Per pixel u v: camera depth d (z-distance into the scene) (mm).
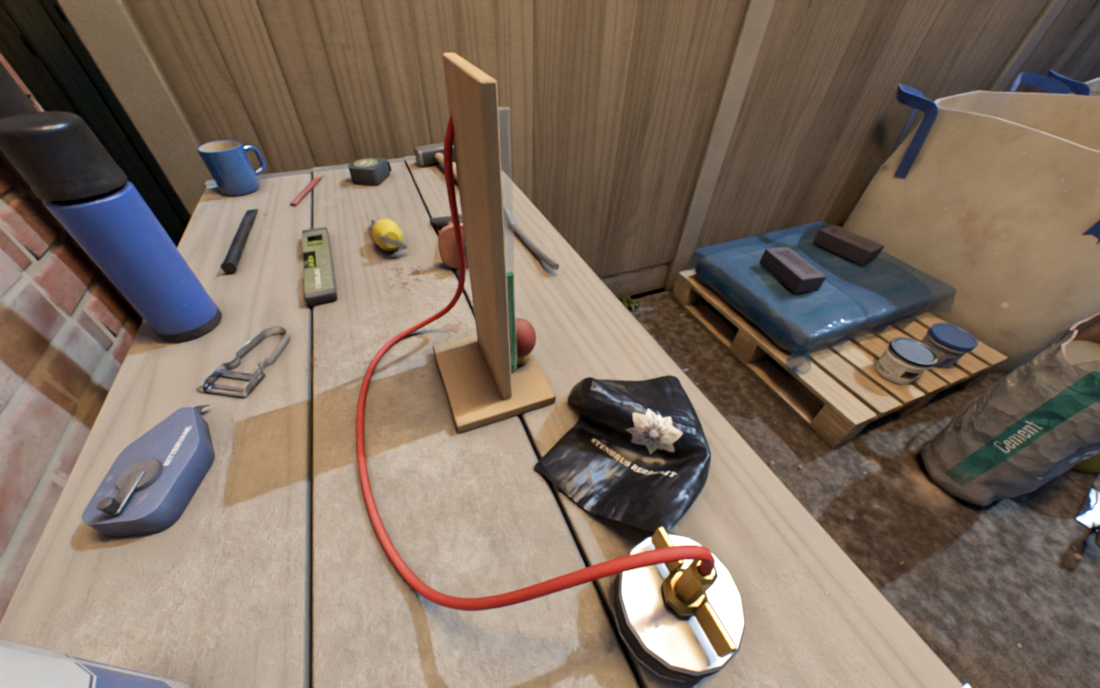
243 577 339
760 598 335
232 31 857
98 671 218
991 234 1443
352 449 430
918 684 297
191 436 403
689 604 281
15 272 518
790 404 1430
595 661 303
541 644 310
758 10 1231
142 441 398
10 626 311
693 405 482
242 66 898
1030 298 1396
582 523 378
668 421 411
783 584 343
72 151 393
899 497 1204
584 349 549
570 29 1097
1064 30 1852
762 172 1715
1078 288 1309
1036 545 1110
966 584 1036
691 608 281
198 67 872
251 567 345
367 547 358
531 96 1163
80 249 605
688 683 295
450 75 307
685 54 1254
